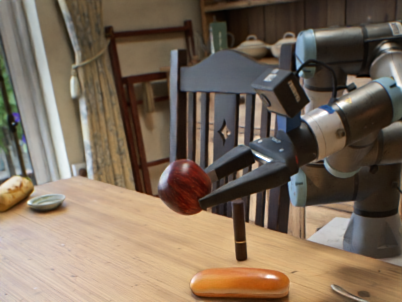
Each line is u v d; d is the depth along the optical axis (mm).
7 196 1363
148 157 3422
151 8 3130
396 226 1067
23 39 2878
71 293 897
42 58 2854
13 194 1390
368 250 1072
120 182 3187
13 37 2894
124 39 3078
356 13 2536
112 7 2976
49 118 3052
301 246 999
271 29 2946
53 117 3009
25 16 2830
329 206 2526
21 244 1141
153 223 1194
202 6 3046
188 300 838
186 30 3276
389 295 797
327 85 900
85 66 2850
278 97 635
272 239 1044
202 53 3454
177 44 3314
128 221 1222
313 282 858
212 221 1172
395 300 782
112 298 867
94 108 2939
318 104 929
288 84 632
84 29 2783
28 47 2900
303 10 2749
